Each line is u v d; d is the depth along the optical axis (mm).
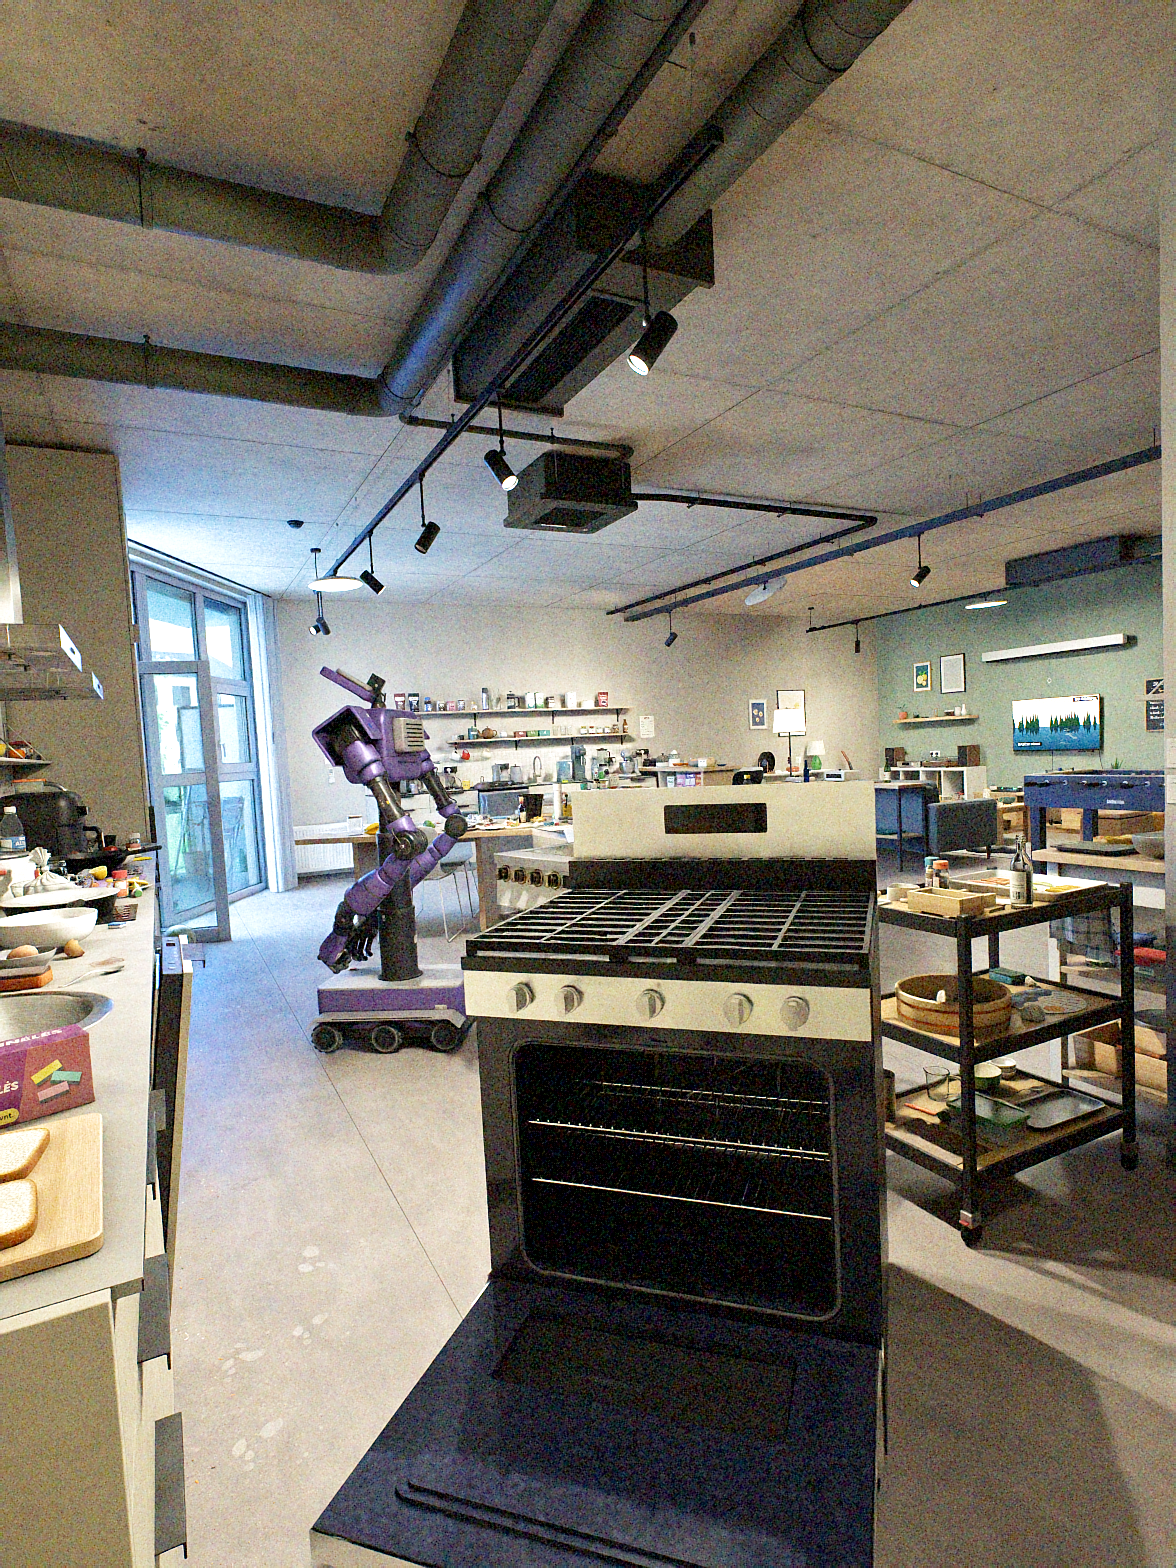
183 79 2089
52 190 2198
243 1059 3720
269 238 2445
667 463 5146
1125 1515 1377
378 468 4970
